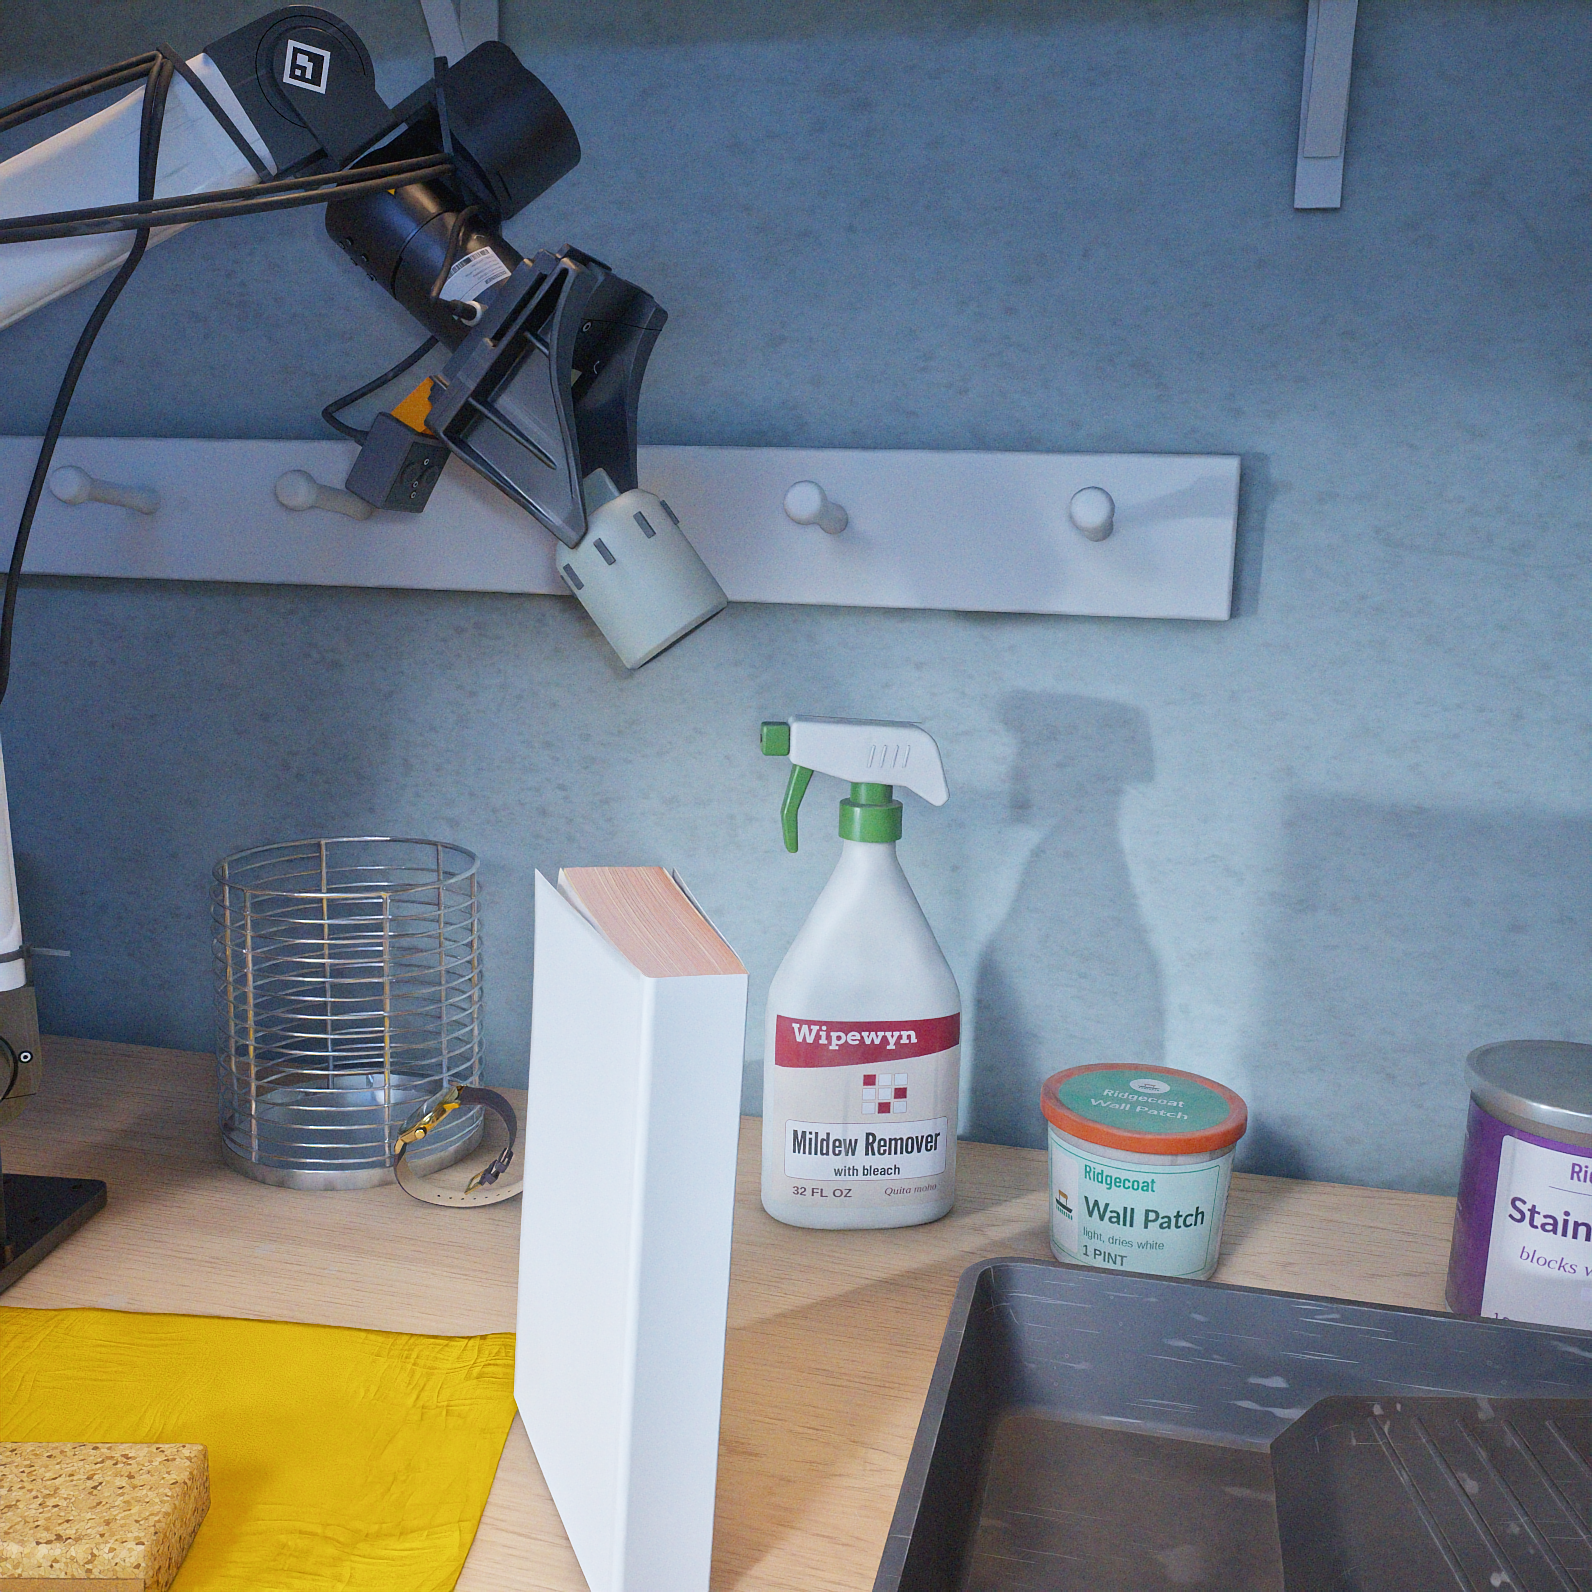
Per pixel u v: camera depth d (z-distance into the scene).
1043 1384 0.660
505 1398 0.663
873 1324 0.736
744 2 0.891
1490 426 0.837
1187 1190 0.760
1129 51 0.848
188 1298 0.743
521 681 0.991
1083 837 0.924
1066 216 0.870
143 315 1.011
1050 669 0.912
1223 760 0.898
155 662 1.050
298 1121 0.956
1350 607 0.869
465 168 0.737
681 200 0.918
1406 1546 0.537
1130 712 0.906
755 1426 0.652
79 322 1.022
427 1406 0.657
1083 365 0.881
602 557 0.722
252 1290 0.752
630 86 0.914
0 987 0.709
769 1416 0.659
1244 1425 0.642
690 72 0.905
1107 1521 0.591
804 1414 0.661
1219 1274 0.793
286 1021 1.072
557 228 0.938
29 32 0.997
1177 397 0.872
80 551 1.027
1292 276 0.848
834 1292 0.765
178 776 1.060
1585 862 0.862
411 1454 0.622
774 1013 0.818
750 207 0.909
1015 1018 0.952
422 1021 1.047
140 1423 0.641
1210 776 0.901
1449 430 0.842
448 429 0.712
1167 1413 0.649
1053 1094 0.801
